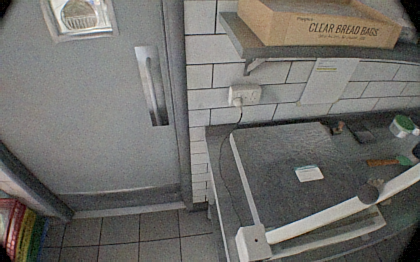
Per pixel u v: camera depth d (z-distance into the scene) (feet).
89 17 5.190
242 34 1.496
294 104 2.984
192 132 3.097
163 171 4.206
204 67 2.321
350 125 3.351
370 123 3.420
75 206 4.820
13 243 3.277
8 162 3.058
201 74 2.382
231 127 3.051
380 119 3.508
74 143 3.227
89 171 3.841
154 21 2.096
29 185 3.542
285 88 2.729
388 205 2.343
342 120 3.348
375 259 4.314
